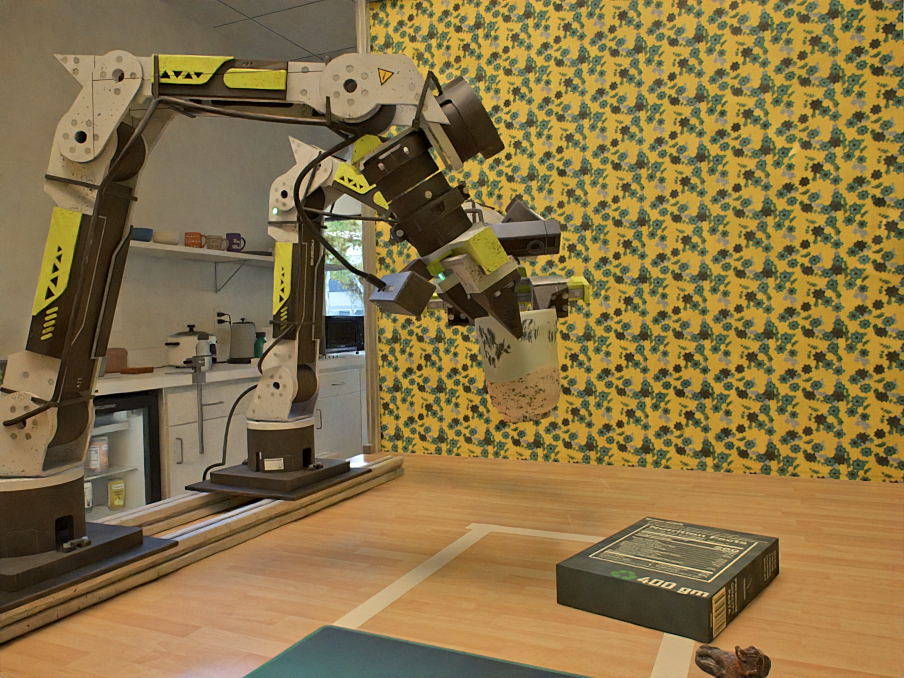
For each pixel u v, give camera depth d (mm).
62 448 708
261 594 671
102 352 696
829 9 1068
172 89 621
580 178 1234
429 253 631
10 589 591
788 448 1109
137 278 3533
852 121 1060
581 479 1123
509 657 533
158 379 2830
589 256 1231
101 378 2856
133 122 692
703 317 1156
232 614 626
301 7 3788
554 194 1254
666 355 1182
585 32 1223
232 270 4157
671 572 603
